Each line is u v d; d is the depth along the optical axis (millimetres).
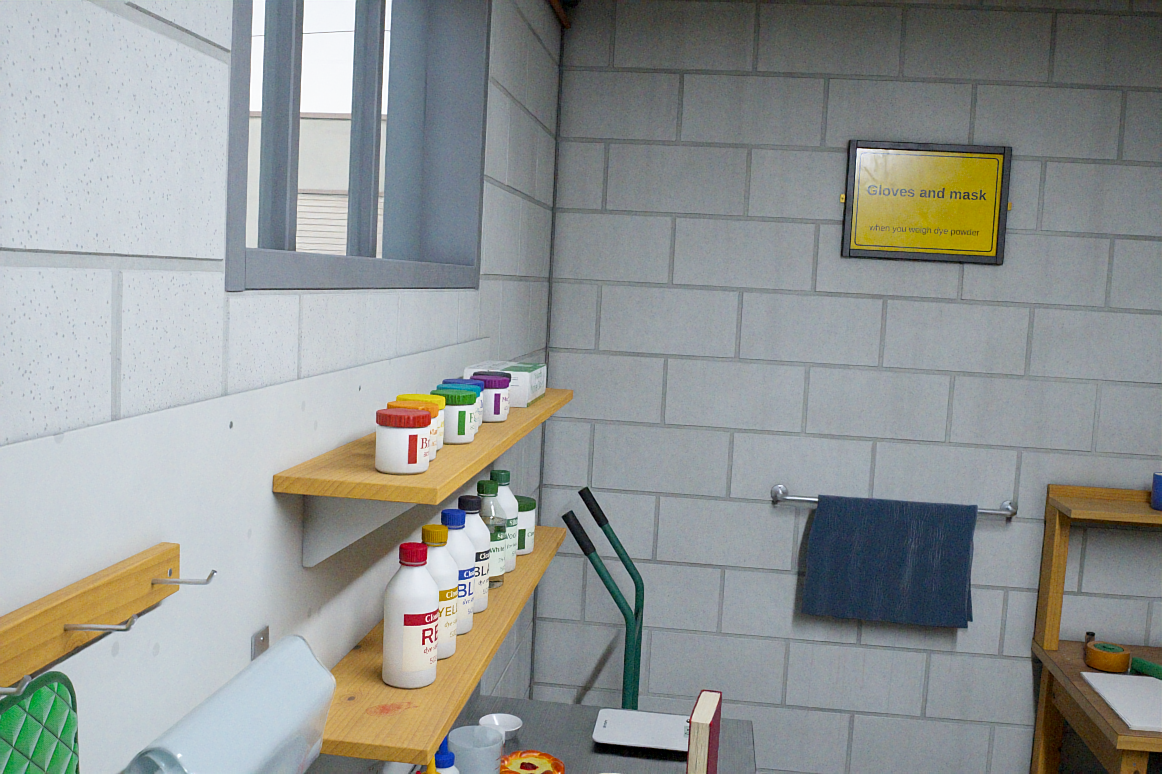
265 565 1219
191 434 1023
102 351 871
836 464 3153
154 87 924
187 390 1020
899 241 3065
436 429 1362
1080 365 3044
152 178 931
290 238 1497
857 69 3049
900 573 3052
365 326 1536
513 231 2598
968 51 3008
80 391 843
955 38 3009
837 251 3100
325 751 1245
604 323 3201
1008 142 3016
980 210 3030
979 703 3161
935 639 3160
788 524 3185
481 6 2171
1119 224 2998
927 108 3035
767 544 3198
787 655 3222
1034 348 3056
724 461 3193
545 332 3189
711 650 3246
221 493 1095
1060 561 2990
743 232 3128
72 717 758
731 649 3239
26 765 704
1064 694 2944
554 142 3141
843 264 3101
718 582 3226
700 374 3179
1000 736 3162
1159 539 3058
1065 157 3001
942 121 3033
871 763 3217
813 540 3085
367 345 1550
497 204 2392
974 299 3064
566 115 3161
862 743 3214
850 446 3143
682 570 3236
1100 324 3027
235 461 1124
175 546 967
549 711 2377
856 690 3203
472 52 2181
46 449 795
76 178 819
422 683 1408
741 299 3148
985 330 3068
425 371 1858
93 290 853
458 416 1498
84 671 861
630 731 2247
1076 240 3016
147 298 936
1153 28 2941
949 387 3095
